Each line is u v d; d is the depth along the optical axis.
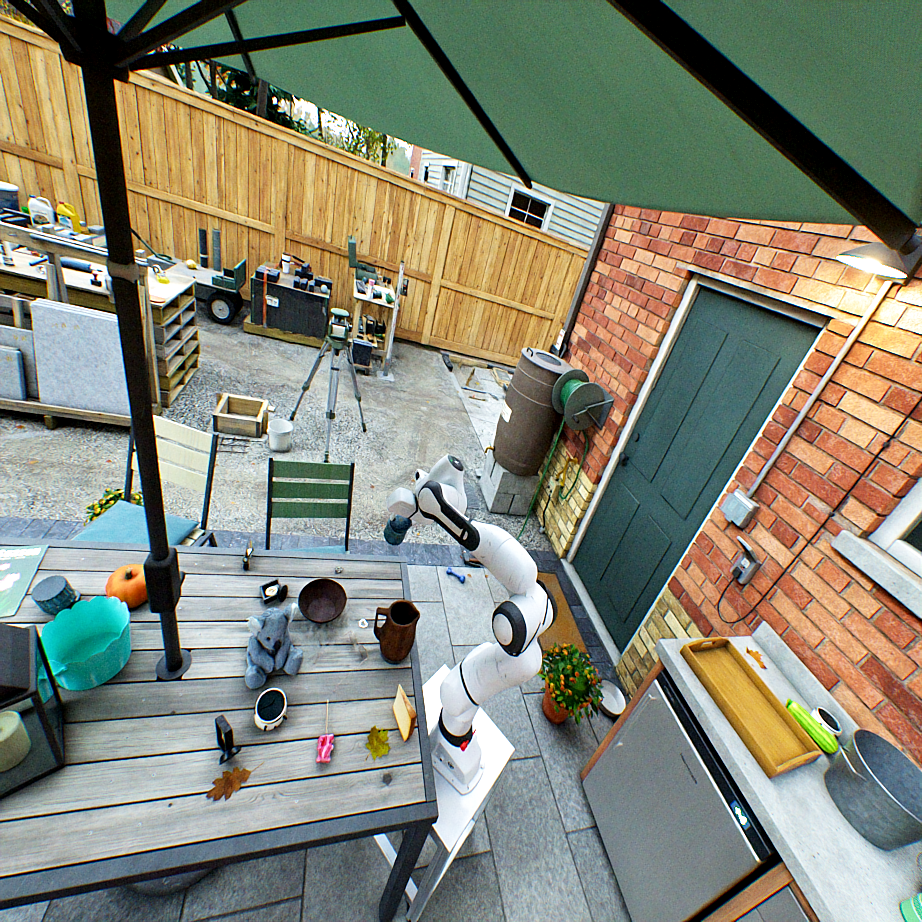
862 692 1.487
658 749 1.598
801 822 1.221
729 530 2.026
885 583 1.432
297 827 1.003
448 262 6.298
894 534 1.492
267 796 1.032
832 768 1.348
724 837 1.324
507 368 7.389
